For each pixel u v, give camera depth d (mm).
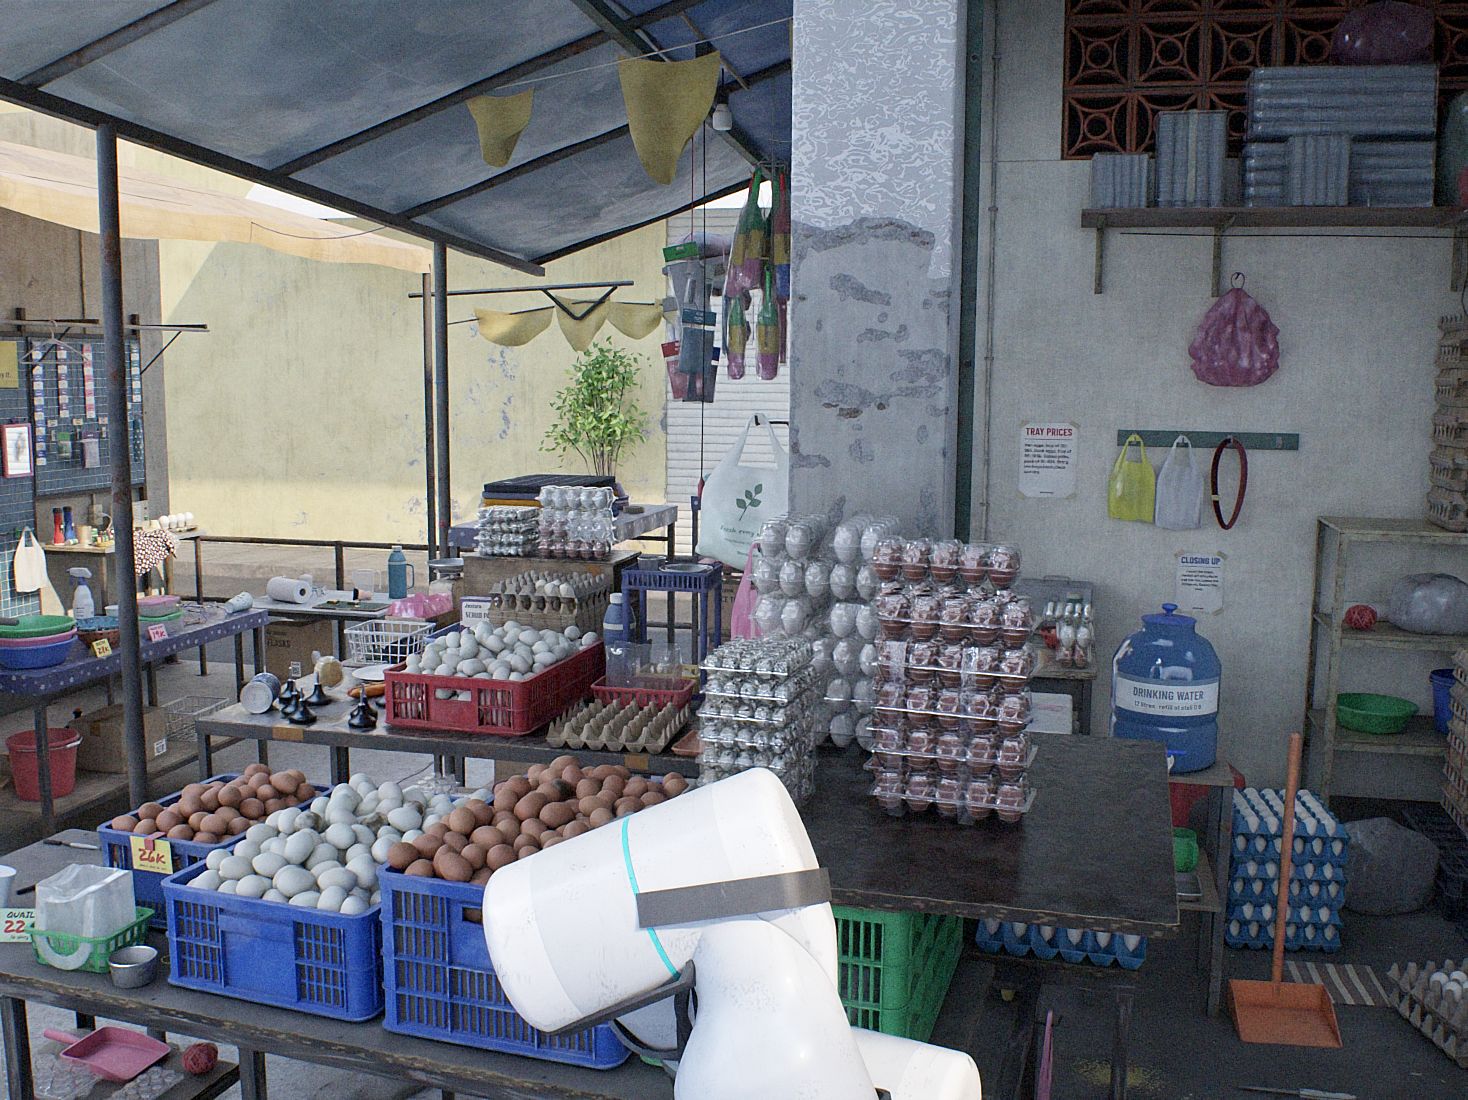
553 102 4104
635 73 3812
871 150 2720
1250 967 3500
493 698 3502
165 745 5556
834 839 2101
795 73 2736
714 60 3766
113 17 2846
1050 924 1821
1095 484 5012
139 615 5442
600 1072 2040
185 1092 2833
